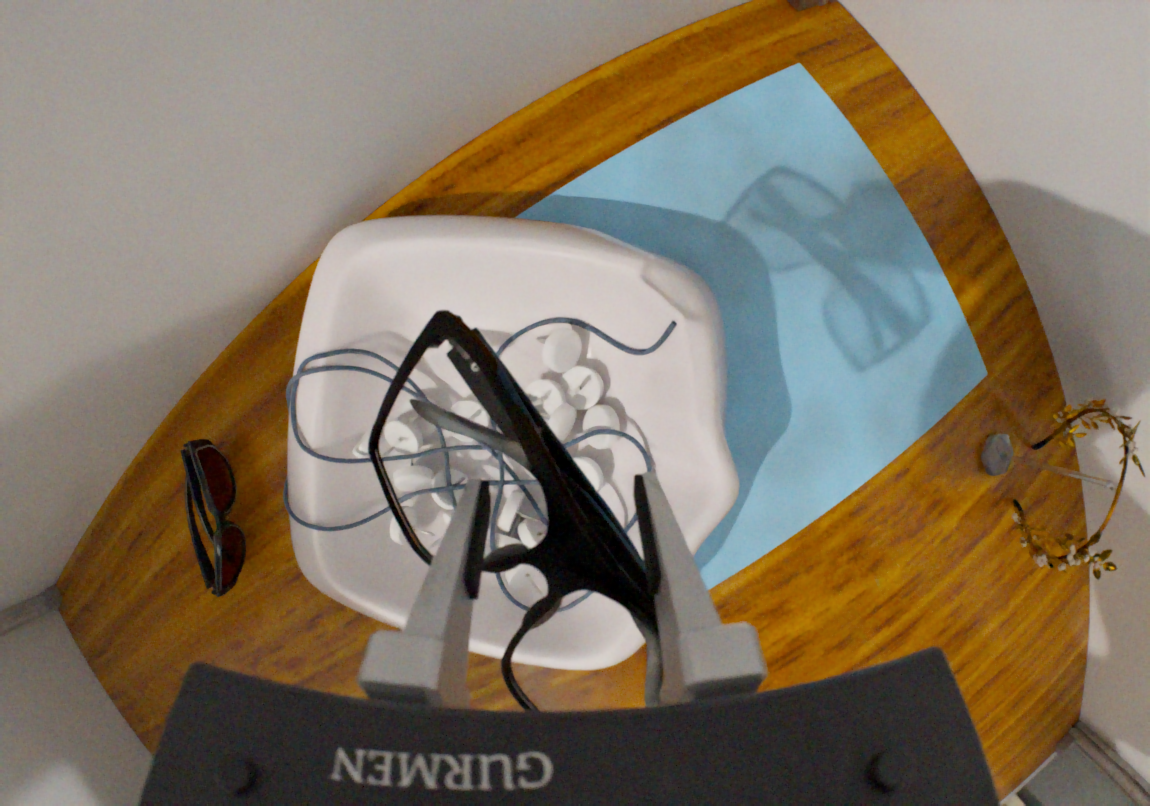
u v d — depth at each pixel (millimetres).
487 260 275
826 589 327
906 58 263
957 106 248
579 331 310
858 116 292
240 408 363
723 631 69
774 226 306
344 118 222
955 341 296
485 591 316
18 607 354
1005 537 305
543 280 282
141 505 389
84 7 58
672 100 308
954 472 308
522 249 261
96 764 339
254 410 361
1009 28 143
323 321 291
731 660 64
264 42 139
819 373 312
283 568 371
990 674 314
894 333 302
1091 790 211
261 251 283
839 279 304
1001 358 295
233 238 249
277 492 365
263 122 184
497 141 324
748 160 303
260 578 376
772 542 325
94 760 341
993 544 307
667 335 254
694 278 276
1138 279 147
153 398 329
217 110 155
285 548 369
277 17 131
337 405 302
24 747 230
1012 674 311
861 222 298
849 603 326
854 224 299
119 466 370
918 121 284
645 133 313
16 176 86
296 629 377
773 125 298
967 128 254
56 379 201
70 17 56
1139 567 197
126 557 401
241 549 375
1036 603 303
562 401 305
